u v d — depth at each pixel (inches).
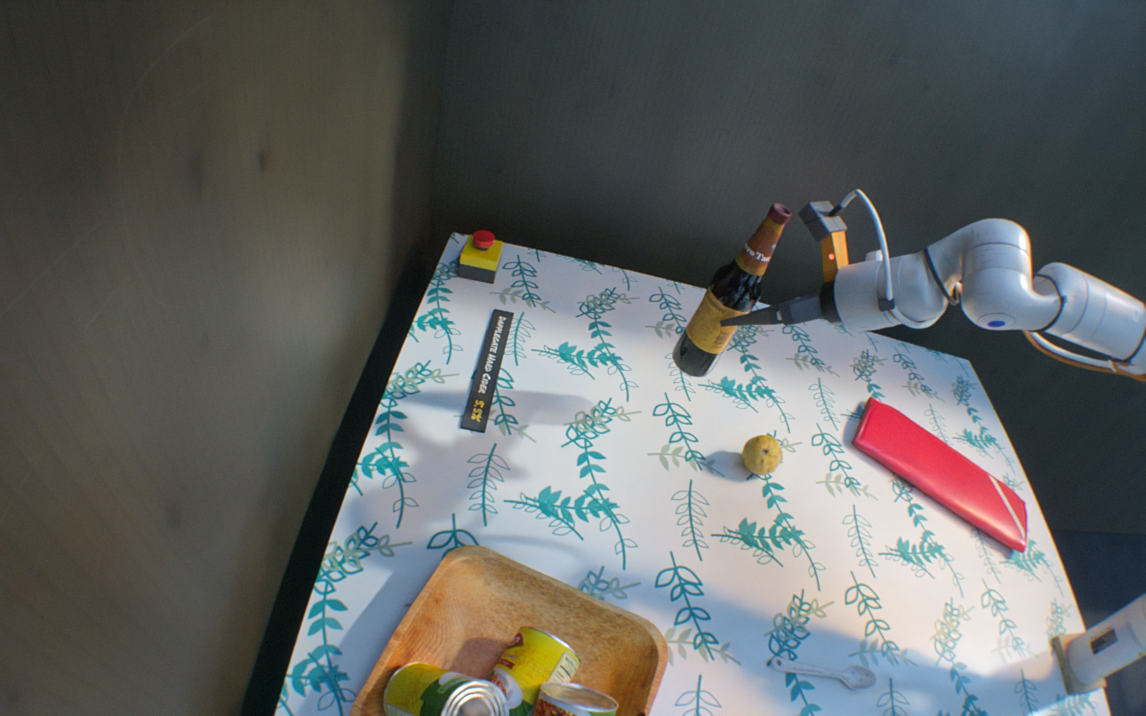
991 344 56.51
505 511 29.52
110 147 9.48
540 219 49.81
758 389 40.68
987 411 45.91
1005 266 17.10
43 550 8.87
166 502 14.38
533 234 50.90
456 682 18.10
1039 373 59.14
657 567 29.06
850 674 26.12
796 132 42.72
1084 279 16.97
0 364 7.42
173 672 14.81
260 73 15.10
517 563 25.24
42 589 8.76
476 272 41.59
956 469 37.46
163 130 11.23
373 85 26.02
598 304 43.37
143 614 13.12
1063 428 66.19
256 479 21.43
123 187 10.30
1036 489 76.80
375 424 31.40
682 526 31.20
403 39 28.55
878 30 36.19
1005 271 17.05
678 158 45.16
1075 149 39.75
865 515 34.39
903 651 27.71
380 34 24.74
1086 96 36.20
